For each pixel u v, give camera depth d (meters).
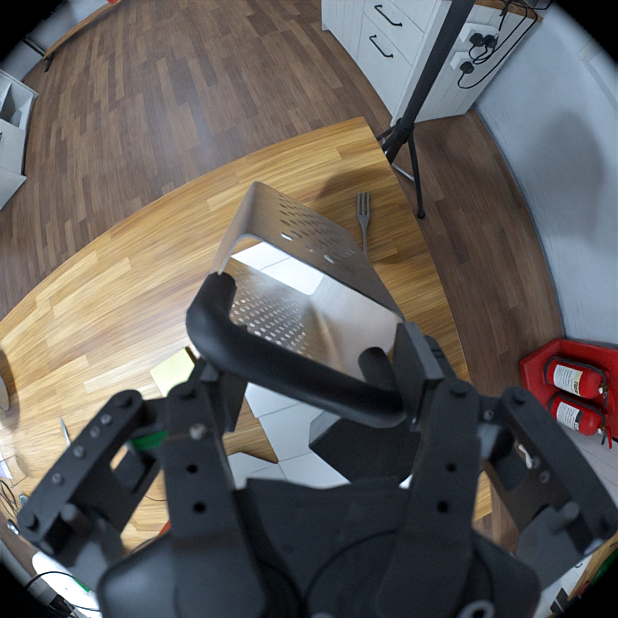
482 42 0.548
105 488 0.054
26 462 0.474
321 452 0.237
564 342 1.182
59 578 0.246
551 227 1.153
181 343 0.435
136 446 0.072
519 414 0.063
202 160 1.335
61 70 1.348
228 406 0.090
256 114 1.315
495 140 1.261
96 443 0.057
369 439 0.235
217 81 1.313
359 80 1.283
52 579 0.230
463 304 1.313
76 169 1.368
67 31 1.249
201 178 0.424
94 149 1.358
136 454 0.075
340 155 0.414
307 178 0.418
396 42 0.783
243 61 1.301
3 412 0.471
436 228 1.304
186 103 1.325
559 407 1.128
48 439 0.462
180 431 0.065
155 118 1.336
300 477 0.434
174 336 0.435
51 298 0.445
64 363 0.449
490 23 0.496
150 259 0.432
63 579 0.252
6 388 0.462
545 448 0.051
